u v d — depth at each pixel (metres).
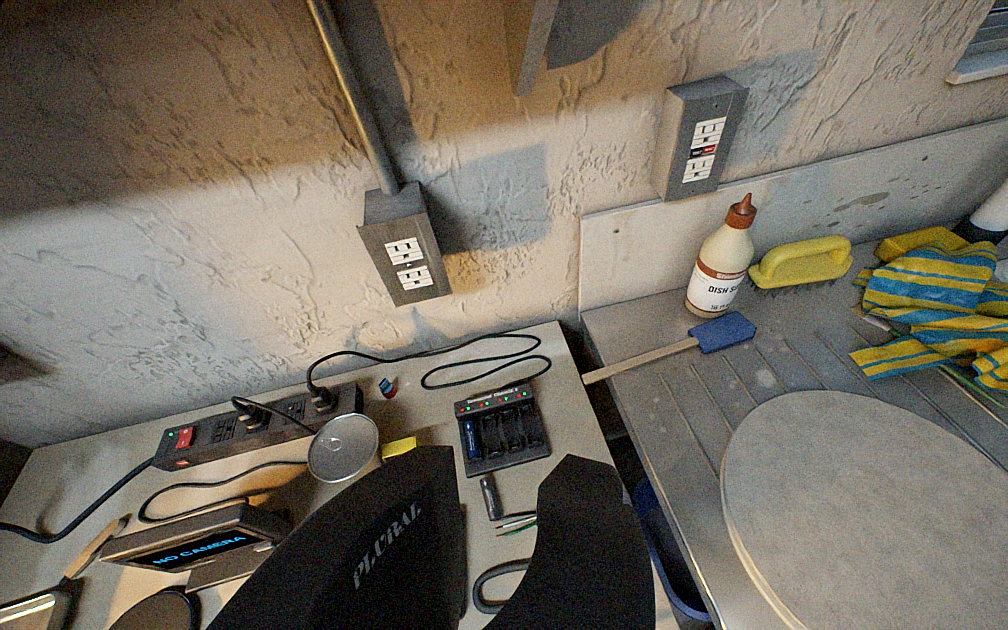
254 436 0.527
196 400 0.621
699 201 0.537
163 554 0.400
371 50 0.343
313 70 0.344
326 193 0.426
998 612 0.366
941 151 0.575
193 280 0.466
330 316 0.556
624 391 0.555
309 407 0.548
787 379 0.542
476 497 0.483
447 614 0.127
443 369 0.608
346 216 0.451
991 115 0.567
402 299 0.465
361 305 0.555
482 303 0.609
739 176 0.540
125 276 0.444
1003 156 0.614
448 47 0.354
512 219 0.507
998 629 0.359
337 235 0.466
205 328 0.522
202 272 0.461
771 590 0.390
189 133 0.358
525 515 0.465
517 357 0.608
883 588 0.384
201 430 0.541
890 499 0.430
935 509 0.421
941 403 0.503
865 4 0.413
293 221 0.440
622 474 1.186
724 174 0.532
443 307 0.596
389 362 0.607
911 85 0.499
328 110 0.369
